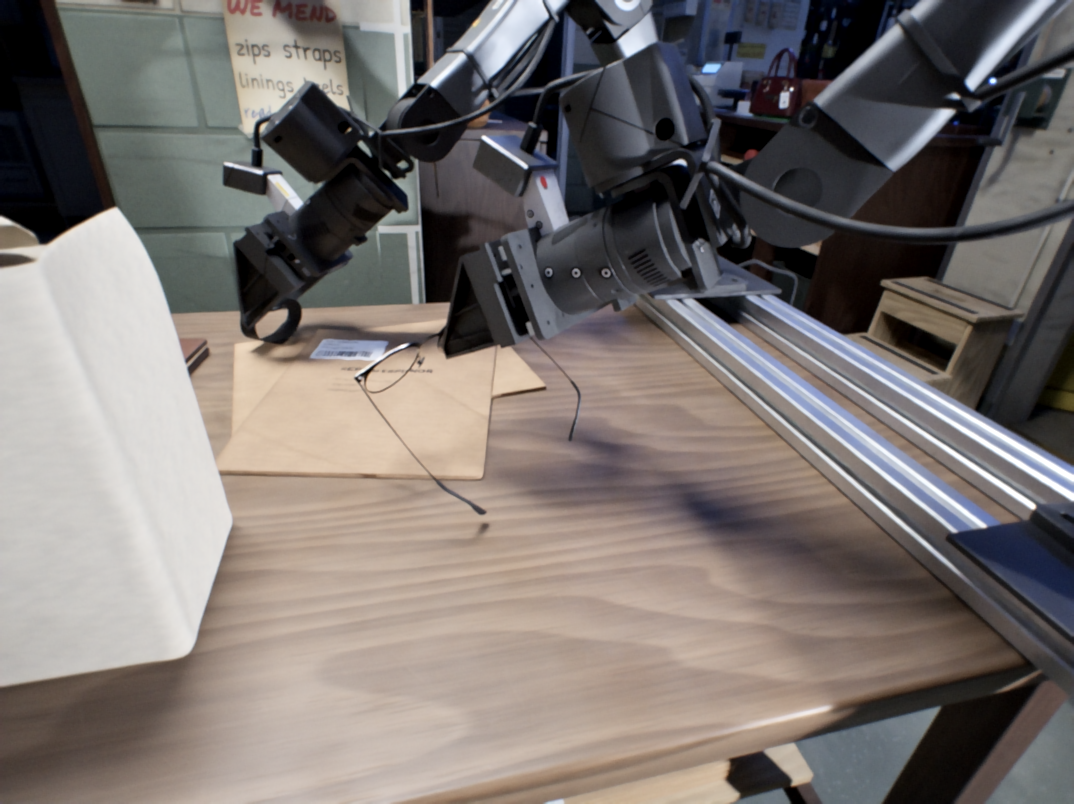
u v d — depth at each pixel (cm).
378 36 132.4
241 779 26.8
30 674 30.1
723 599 37.4
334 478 46.5
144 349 30.4
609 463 50.0
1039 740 108.8
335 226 58.9
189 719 29.1
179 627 31.3
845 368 62.2
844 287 228.1
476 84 57.6
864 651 34.4
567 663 32.9
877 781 101.1
